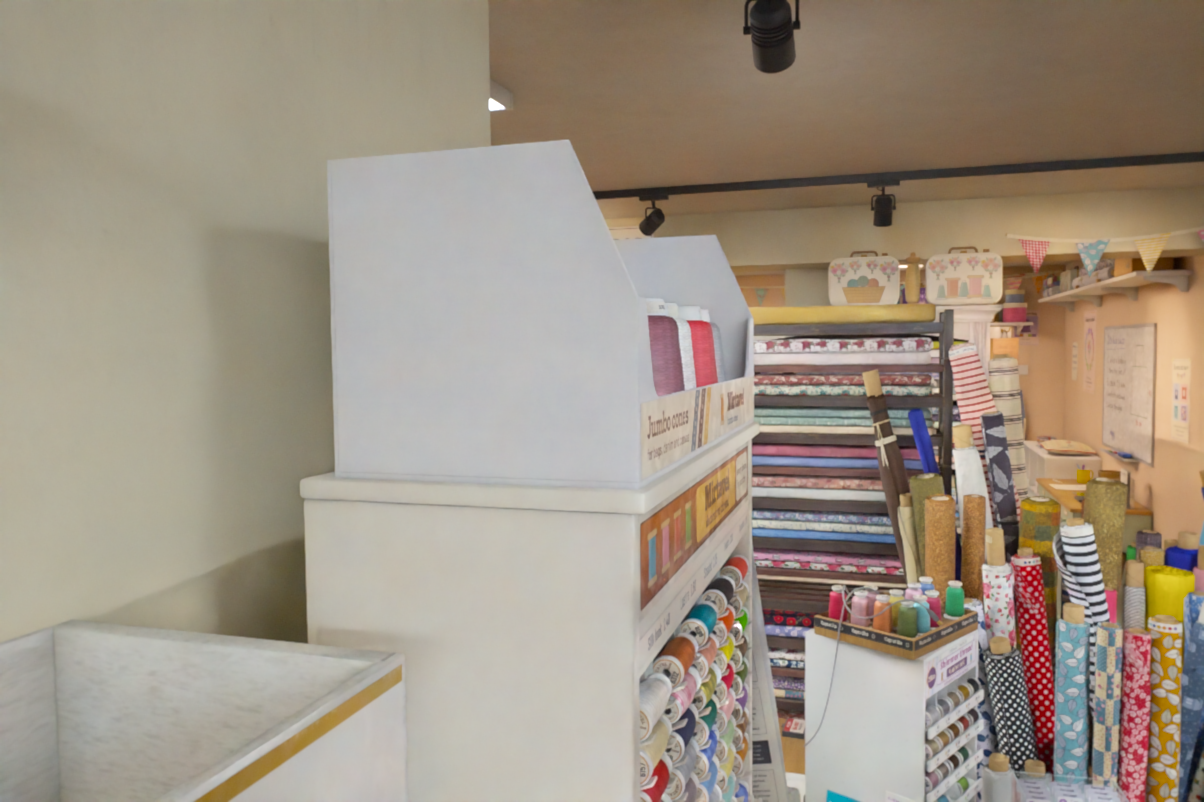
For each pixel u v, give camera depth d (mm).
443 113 939
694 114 2534
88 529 523
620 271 511
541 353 528
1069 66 2130
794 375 2801
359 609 569
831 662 1865
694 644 693
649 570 554
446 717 555
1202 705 2005
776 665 2855
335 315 568
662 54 2011
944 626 1807
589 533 520
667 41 1926
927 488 2405
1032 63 2104
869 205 4196
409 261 550
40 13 491
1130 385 5498
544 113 2506
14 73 477
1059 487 5896
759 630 1012
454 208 539
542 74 2149
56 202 501
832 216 4248
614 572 517
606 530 517
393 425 560
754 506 2832
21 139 481
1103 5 1747
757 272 8012
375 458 565
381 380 560
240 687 457
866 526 2743
